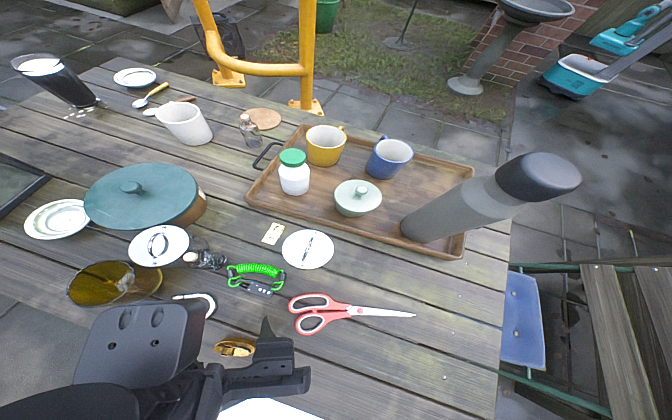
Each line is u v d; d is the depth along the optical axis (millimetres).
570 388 962
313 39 1158
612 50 1735
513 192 228
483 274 437
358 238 449
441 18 2777
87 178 456
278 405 379
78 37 1849
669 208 1544
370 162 487
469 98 1970
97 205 354
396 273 422
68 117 530
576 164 1675
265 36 2146
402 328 376
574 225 1391
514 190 225
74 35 1857
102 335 115
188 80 639
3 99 1442
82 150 488
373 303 391
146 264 315
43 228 389
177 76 643
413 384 340
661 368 629
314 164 516
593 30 2737
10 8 1961
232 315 362
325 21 2159
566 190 204
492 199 256
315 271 409
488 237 480
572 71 1943
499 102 1985
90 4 2042
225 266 398
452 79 1995
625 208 1504
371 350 356
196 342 130
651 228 1440
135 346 114
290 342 177
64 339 873
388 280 414
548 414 906
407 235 442
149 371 110
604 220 1436
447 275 430
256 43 2069
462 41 2513
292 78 1860
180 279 380
